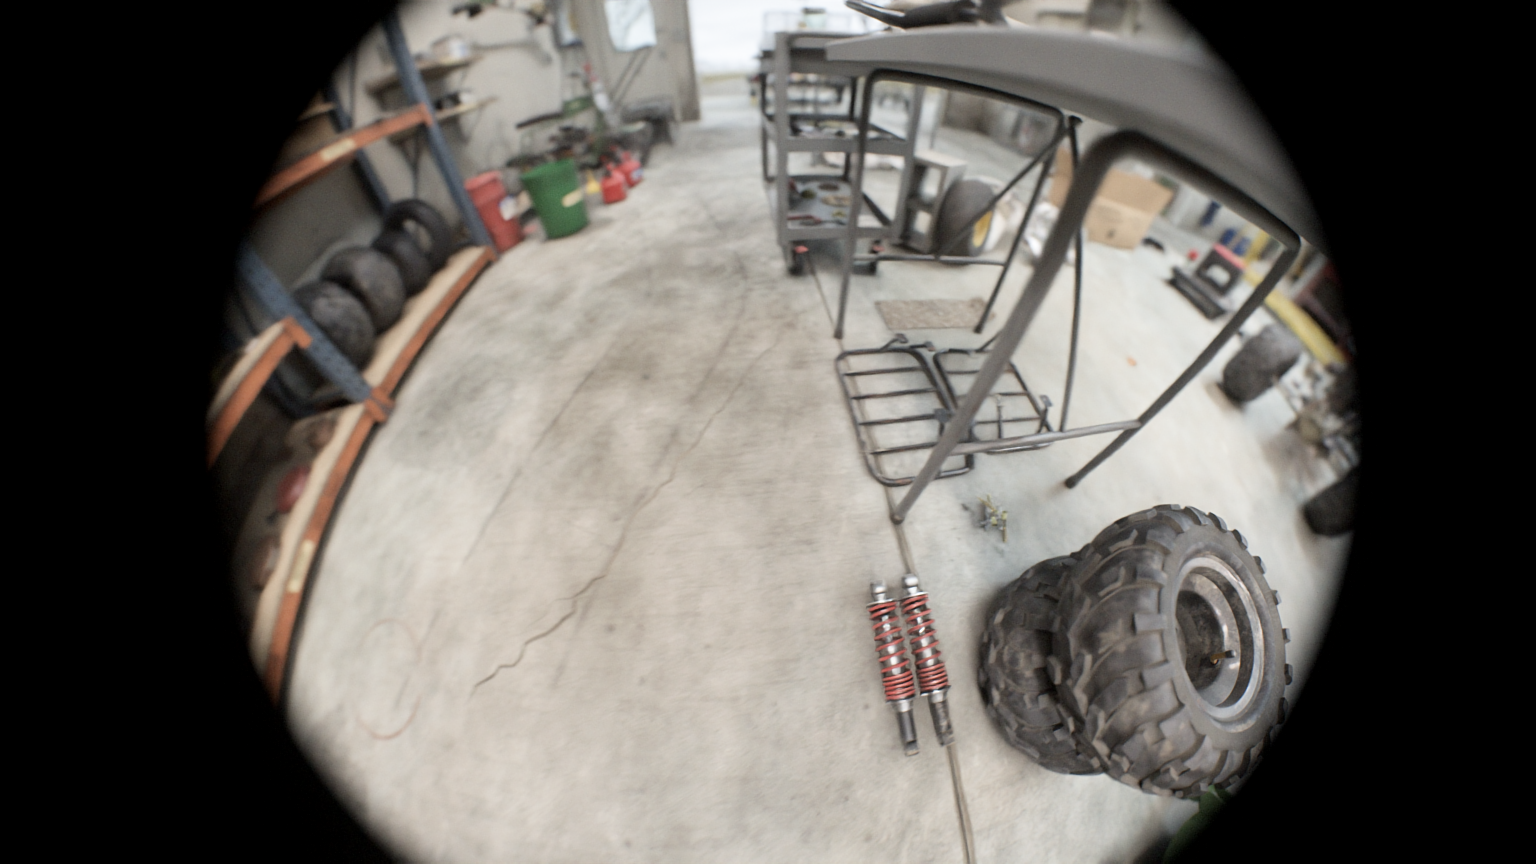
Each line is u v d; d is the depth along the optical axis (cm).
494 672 50.4
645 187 201.7
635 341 104.3
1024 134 319.6
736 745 47.2
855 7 36.2
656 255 138.2
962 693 50.8
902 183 96.1
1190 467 75.4
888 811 40.0
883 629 57.9
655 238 148.9
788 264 123.1
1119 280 142.9
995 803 38.5
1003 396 90.9
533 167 208.9
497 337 110.1
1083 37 10.1
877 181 201.9
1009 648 43.0
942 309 113.6
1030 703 36.9
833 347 101.4
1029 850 32.1
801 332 105.3
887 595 62.1
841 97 543.6
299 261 69.0
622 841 35.9
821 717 49.9
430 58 88.0
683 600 61.7
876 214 125.7
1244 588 24.4
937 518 70.8
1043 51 13.0
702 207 170.9
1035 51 13.5
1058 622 35.4
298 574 47.5
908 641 56.9
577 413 87.9
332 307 67.4
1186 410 89.1
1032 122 295.7
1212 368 104.7
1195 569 28.1
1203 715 17.1
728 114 432.1
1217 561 27.3
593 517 71.0
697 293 118.9
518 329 111.9
